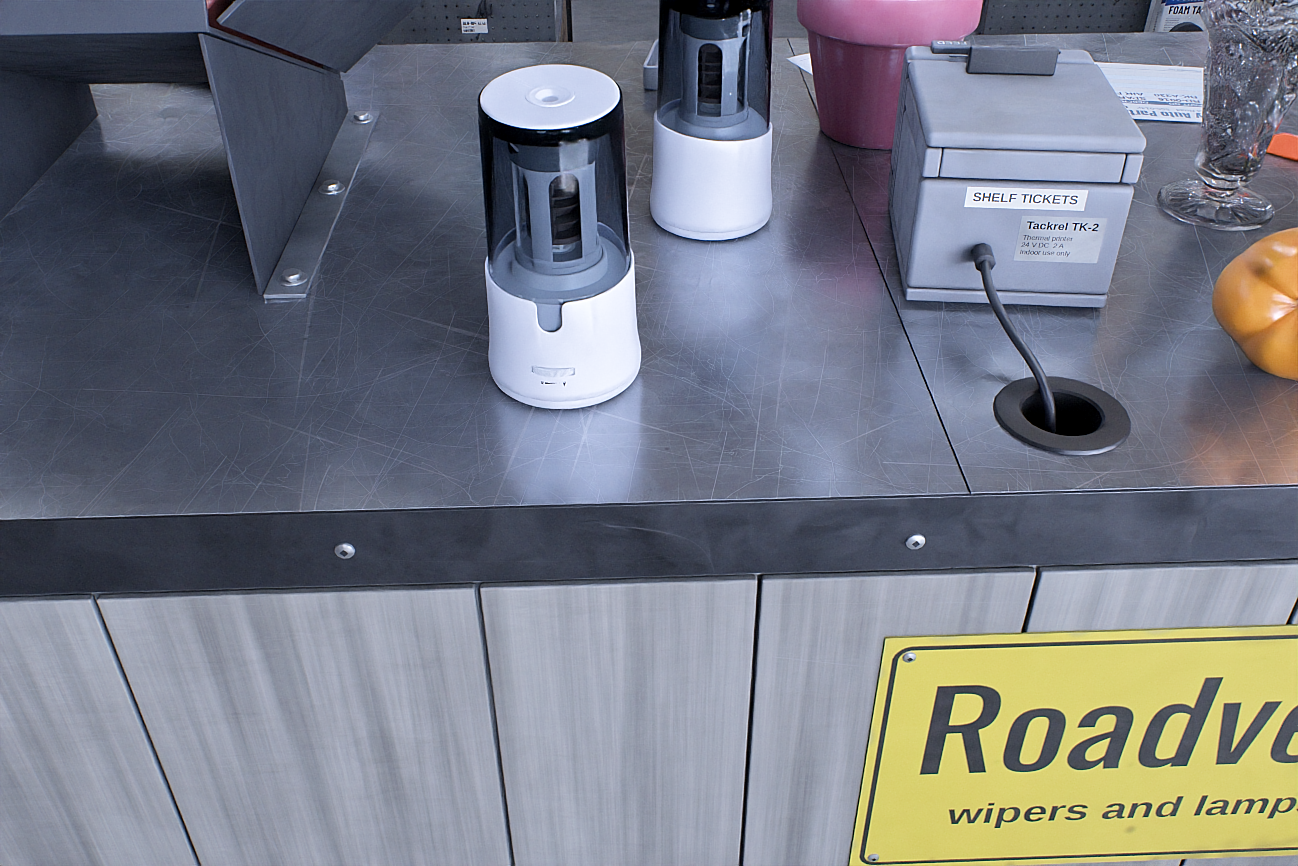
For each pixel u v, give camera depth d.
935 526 0.607
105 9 0.662
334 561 0.605
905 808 0.743
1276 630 0.659
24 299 0.759
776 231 0.833
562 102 0.582
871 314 0.739
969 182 0.698
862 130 0.938
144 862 0.750
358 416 0.652
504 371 0.652
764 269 0.788
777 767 0.717
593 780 0.718
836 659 0.662
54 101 0.930
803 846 0.766
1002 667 0.669
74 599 0.615
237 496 0.596
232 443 0.633
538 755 0.702
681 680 0.668
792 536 0.607
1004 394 0.663
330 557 0.604
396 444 0.631
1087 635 0.656
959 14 0.873
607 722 0.687
